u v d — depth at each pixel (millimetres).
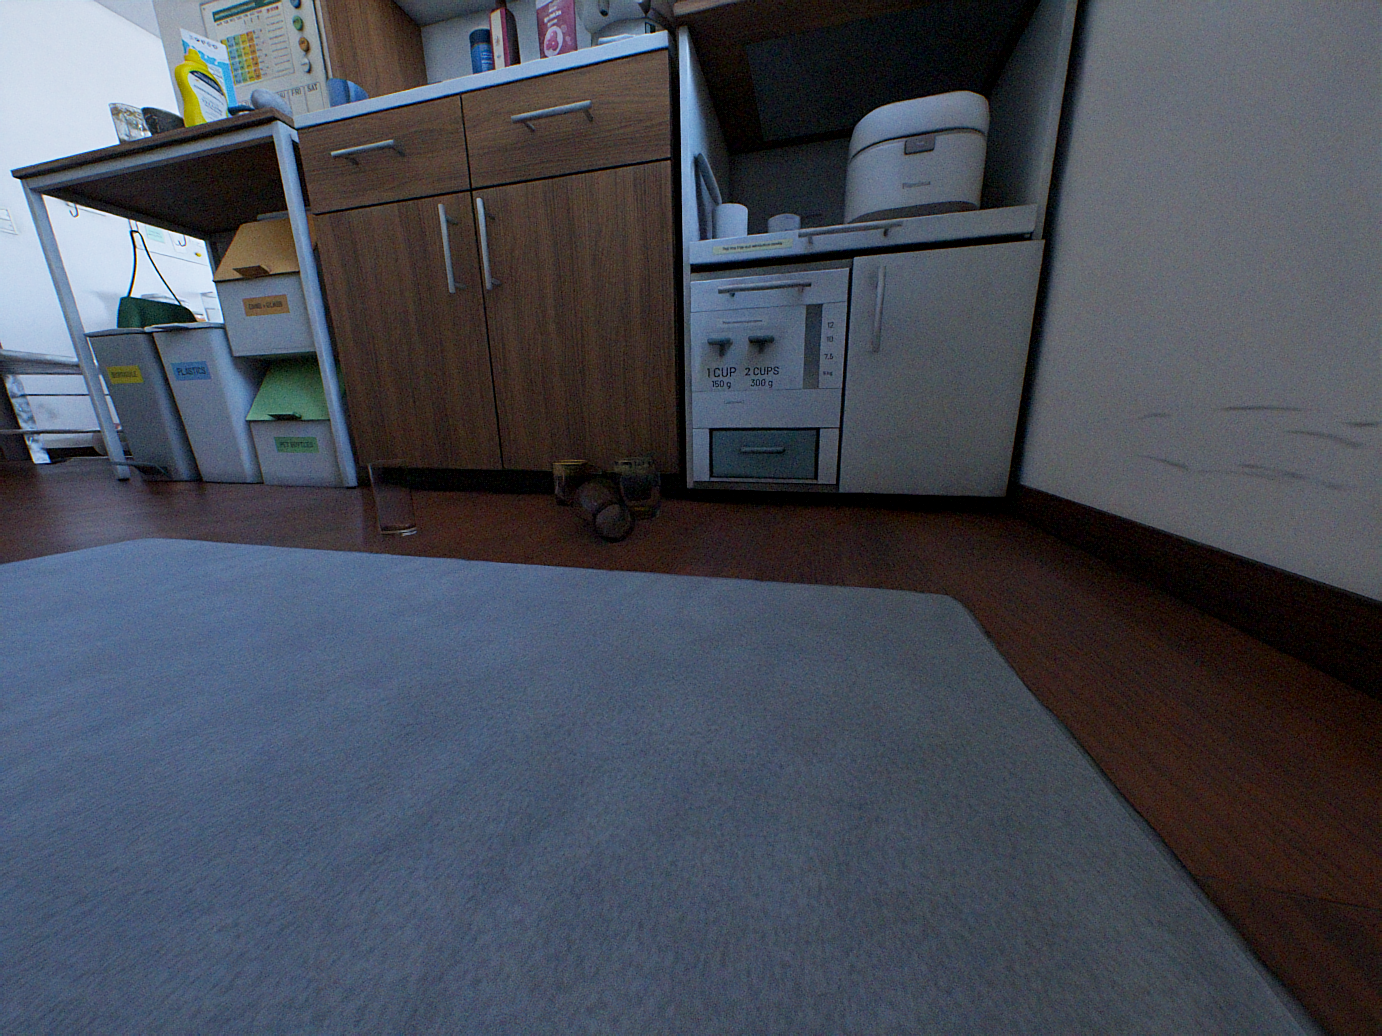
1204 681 311
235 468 1360
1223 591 398
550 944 156
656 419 974
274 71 1457
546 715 275
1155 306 508
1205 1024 134
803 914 165
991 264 749
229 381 1288
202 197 1378
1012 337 765
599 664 332
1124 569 524
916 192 774
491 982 146
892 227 739
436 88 923
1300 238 357
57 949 157
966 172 755
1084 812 205
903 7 762
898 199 783
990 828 199
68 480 1501
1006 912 165
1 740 261
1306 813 208
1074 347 665
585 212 910
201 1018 138
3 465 2091
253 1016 138
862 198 809
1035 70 757
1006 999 140
